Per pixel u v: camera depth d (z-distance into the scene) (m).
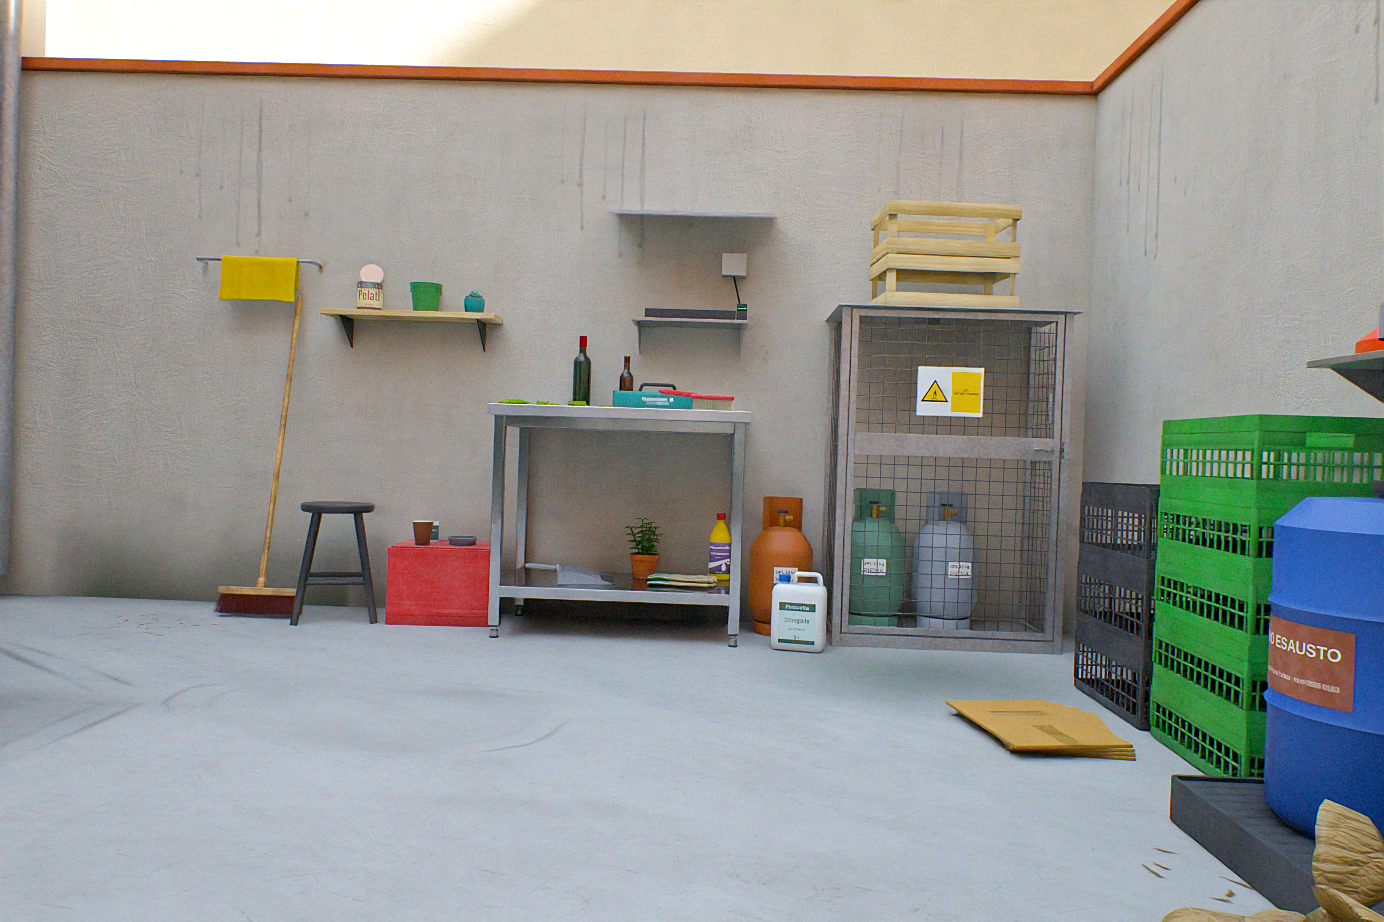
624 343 4.144
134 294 4.200
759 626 3.877
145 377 4.203
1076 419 4.095
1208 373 3.073
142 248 4.196
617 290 4.142
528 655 3.357
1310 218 2.567
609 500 4.153
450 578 3.829
